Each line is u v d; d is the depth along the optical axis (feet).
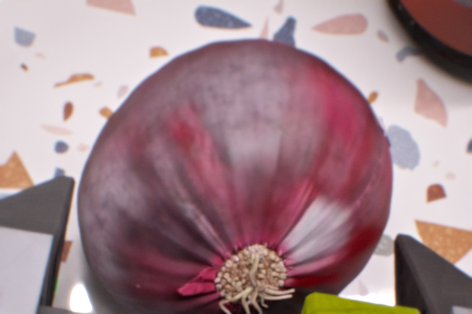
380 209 0.983
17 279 0.756
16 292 0.746
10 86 1.155
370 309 0.751
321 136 0.931
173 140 0.934
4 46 1.159
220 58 0.960
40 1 1.170
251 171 0.917
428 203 1.191
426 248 1.005
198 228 0.930
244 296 0.950
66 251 1.139
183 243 0.938
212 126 0.923
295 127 0.924
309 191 0.929
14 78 1.156
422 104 1.205
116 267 0.979
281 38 1.196
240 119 0.920
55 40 1.167
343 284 1.004
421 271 0.948
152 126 0.951
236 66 0.947
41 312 0.757
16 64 1.158
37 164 1.147
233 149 0.917
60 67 1.163
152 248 0.949
